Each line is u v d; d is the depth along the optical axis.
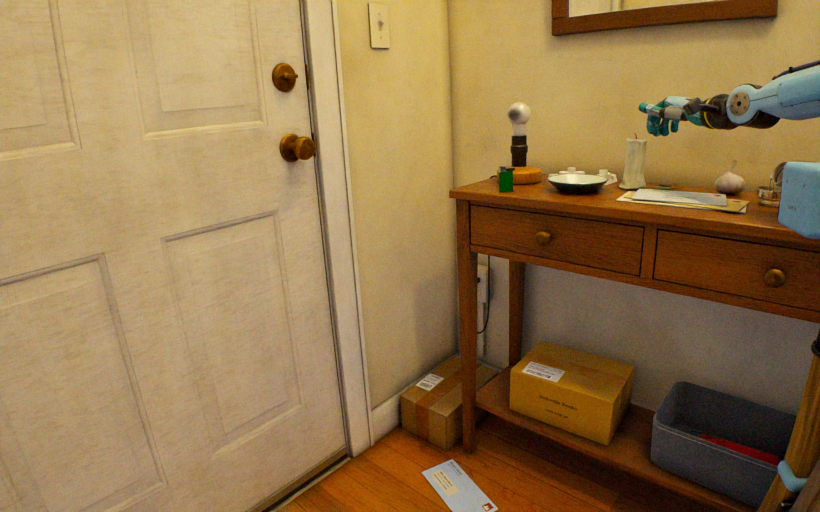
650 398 1.280
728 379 1.118
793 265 0.718
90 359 0.844
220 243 1.012
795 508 0.447
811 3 0.820
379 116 1.290
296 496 1.269
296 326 1.197
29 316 0.757
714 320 1.114
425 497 1.245
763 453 0.966
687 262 0.842
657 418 1.048
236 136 0.995
